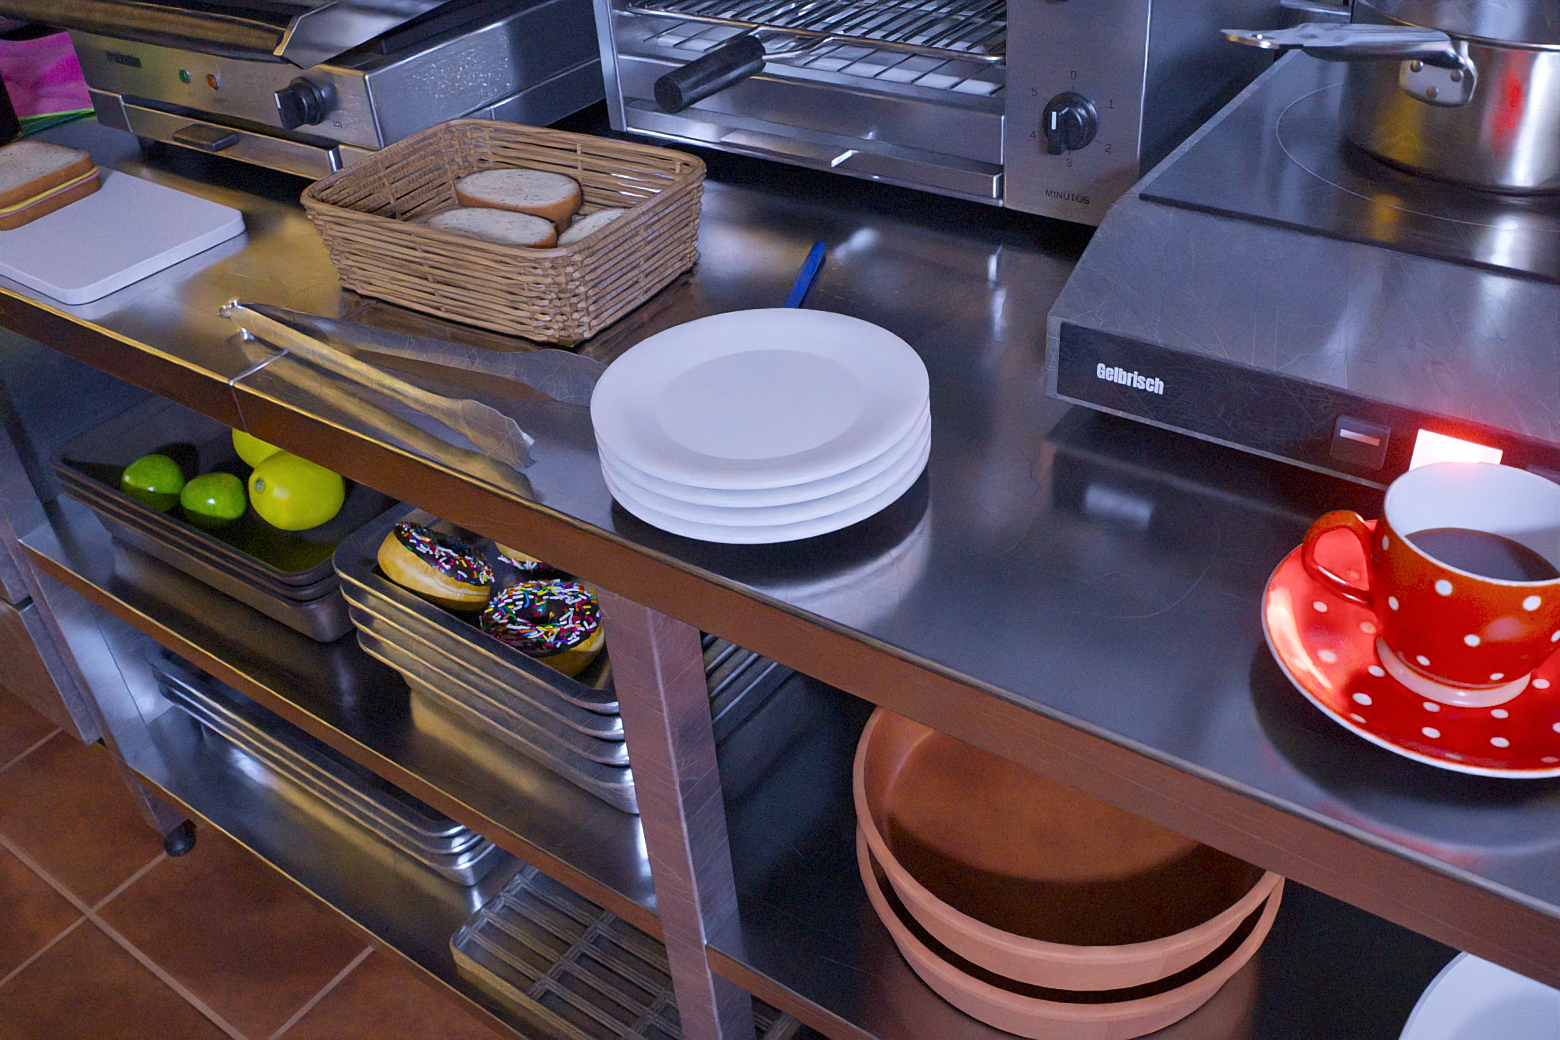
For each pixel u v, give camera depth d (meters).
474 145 0.981
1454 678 0.512
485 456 0.733
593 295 0.813
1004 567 0.626
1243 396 0.646
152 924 1.572
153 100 1.173
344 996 1.477
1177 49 0.836
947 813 0.905
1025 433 0.715
